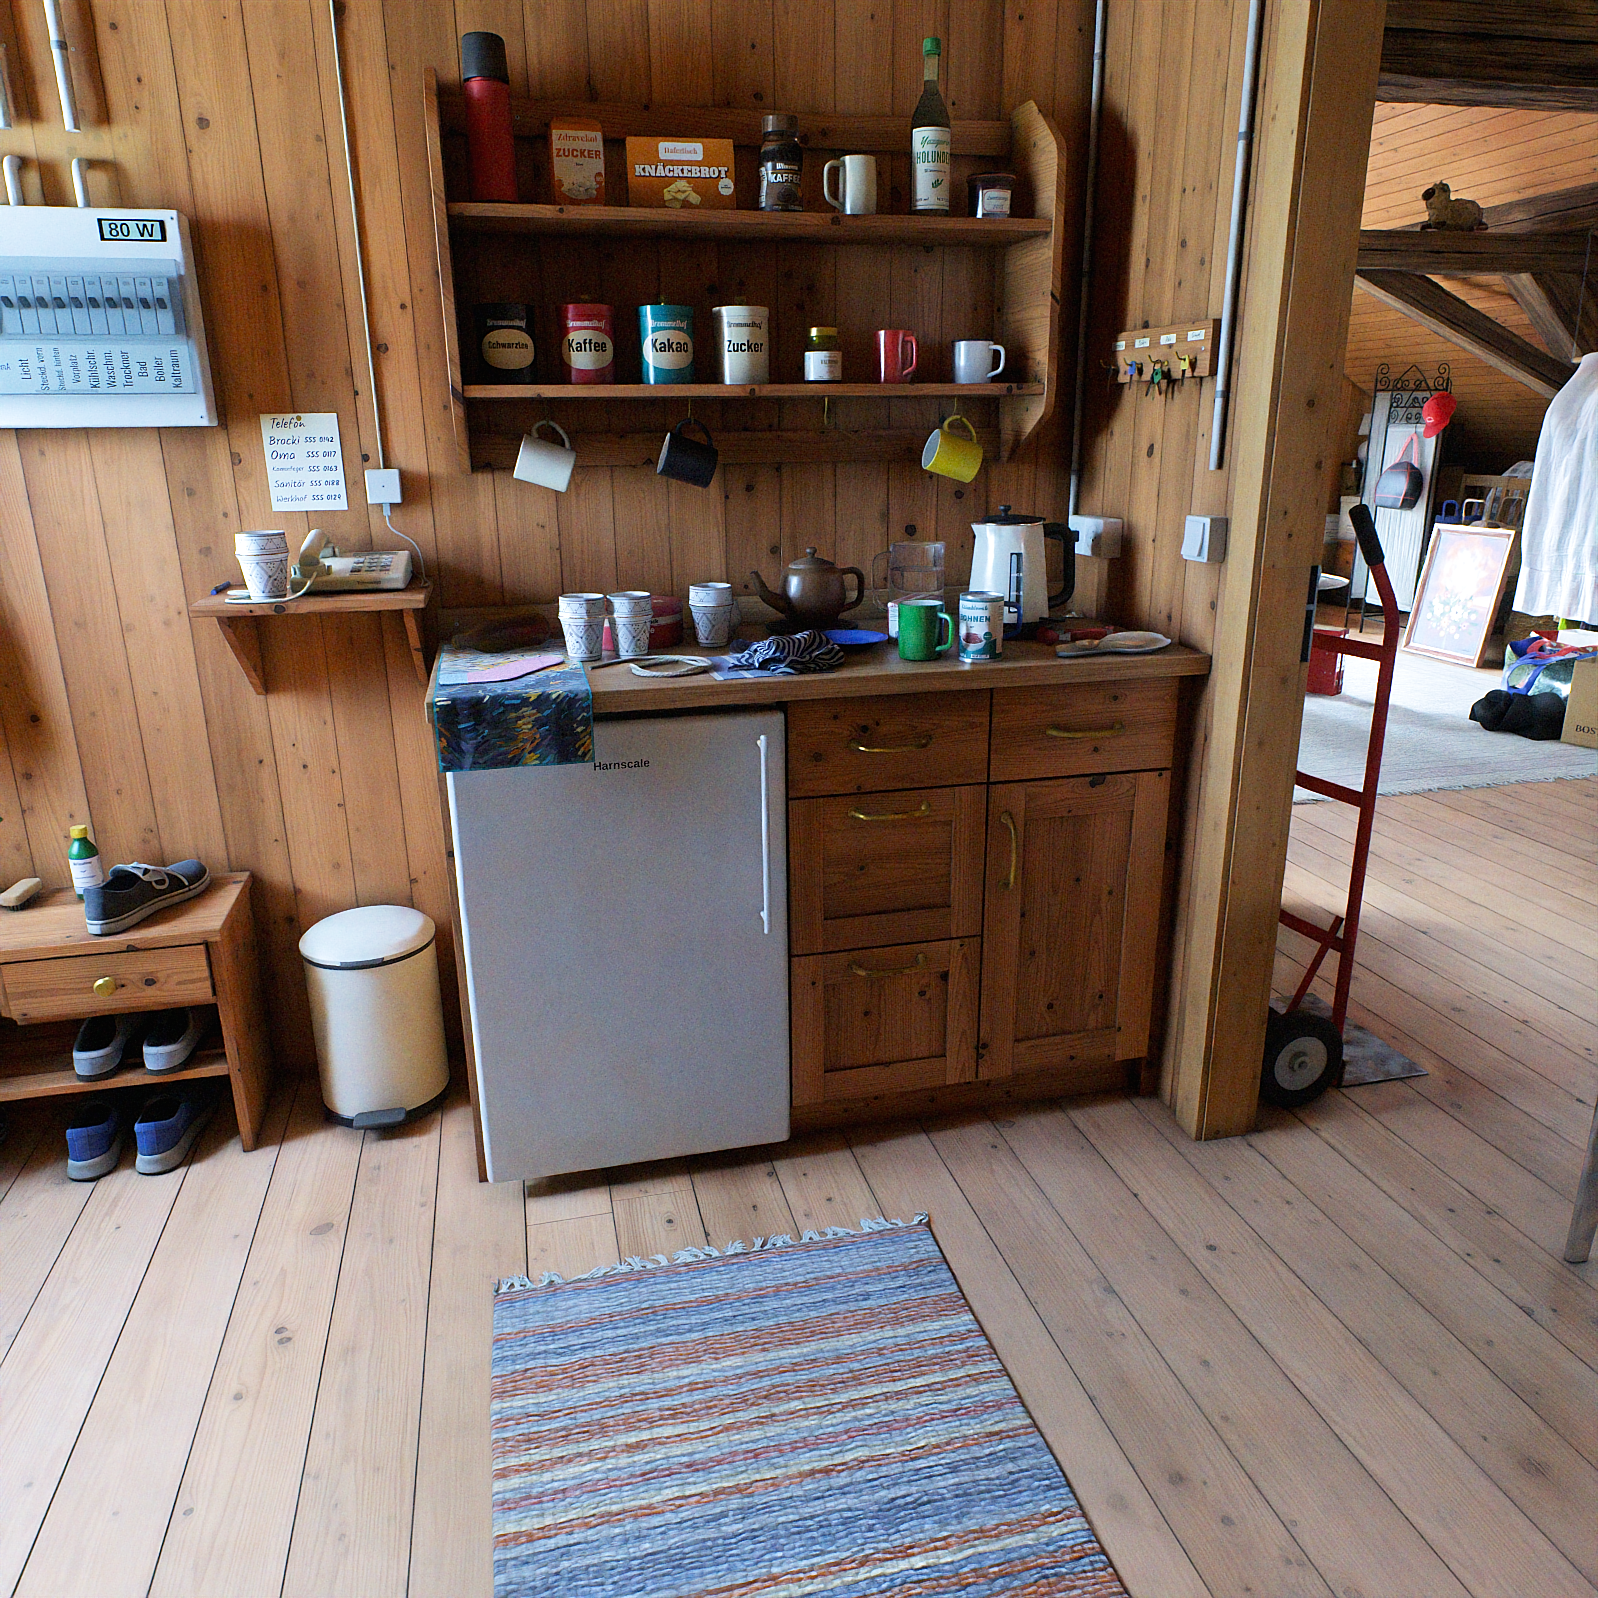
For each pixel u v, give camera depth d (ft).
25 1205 6.881
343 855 7.904
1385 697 7.164
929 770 6.741
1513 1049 8.393
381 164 6.829
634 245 7.262
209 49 6.487
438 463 7.352
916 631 6.680
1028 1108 7.739
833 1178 7.041
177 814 7.584
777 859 6.624
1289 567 6.358
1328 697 19.094
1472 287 22.916
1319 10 5.567
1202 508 6.817
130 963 6.819
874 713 6.564
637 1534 4.764
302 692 7.550
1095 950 7.385
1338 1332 5.804
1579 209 18.710
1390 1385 5.481
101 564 7.079
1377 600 24.370
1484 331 19.769
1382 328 26.333
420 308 7.085
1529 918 10.594
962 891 7.014
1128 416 7.529
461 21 6.723
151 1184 7.058
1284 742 6.666
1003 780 6.873
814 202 7.430
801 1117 7.450
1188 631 7.059
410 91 6.760
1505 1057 8.288
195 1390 5.536
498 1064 6.583
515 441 7.378
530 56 6.850
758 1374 5.563
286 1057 8.207
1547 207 19.268
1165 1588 4.539
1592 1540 4.711
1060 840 7.102
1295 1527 4.782
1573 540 18.651
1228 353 6.412
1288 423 6.119
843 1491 4.946
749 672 6.478
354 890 7.988
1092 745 6.939
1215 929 6.943
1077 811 7.043
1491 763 15.317
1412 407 23.962
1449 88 8.674
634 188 6.799
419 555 7.431
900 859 6.888
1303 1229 6.546
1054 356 7.333
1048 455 8.256
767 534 7.956
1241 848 6.802
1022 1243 6.465
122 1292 6.170
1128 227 7.348
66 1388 5.552
